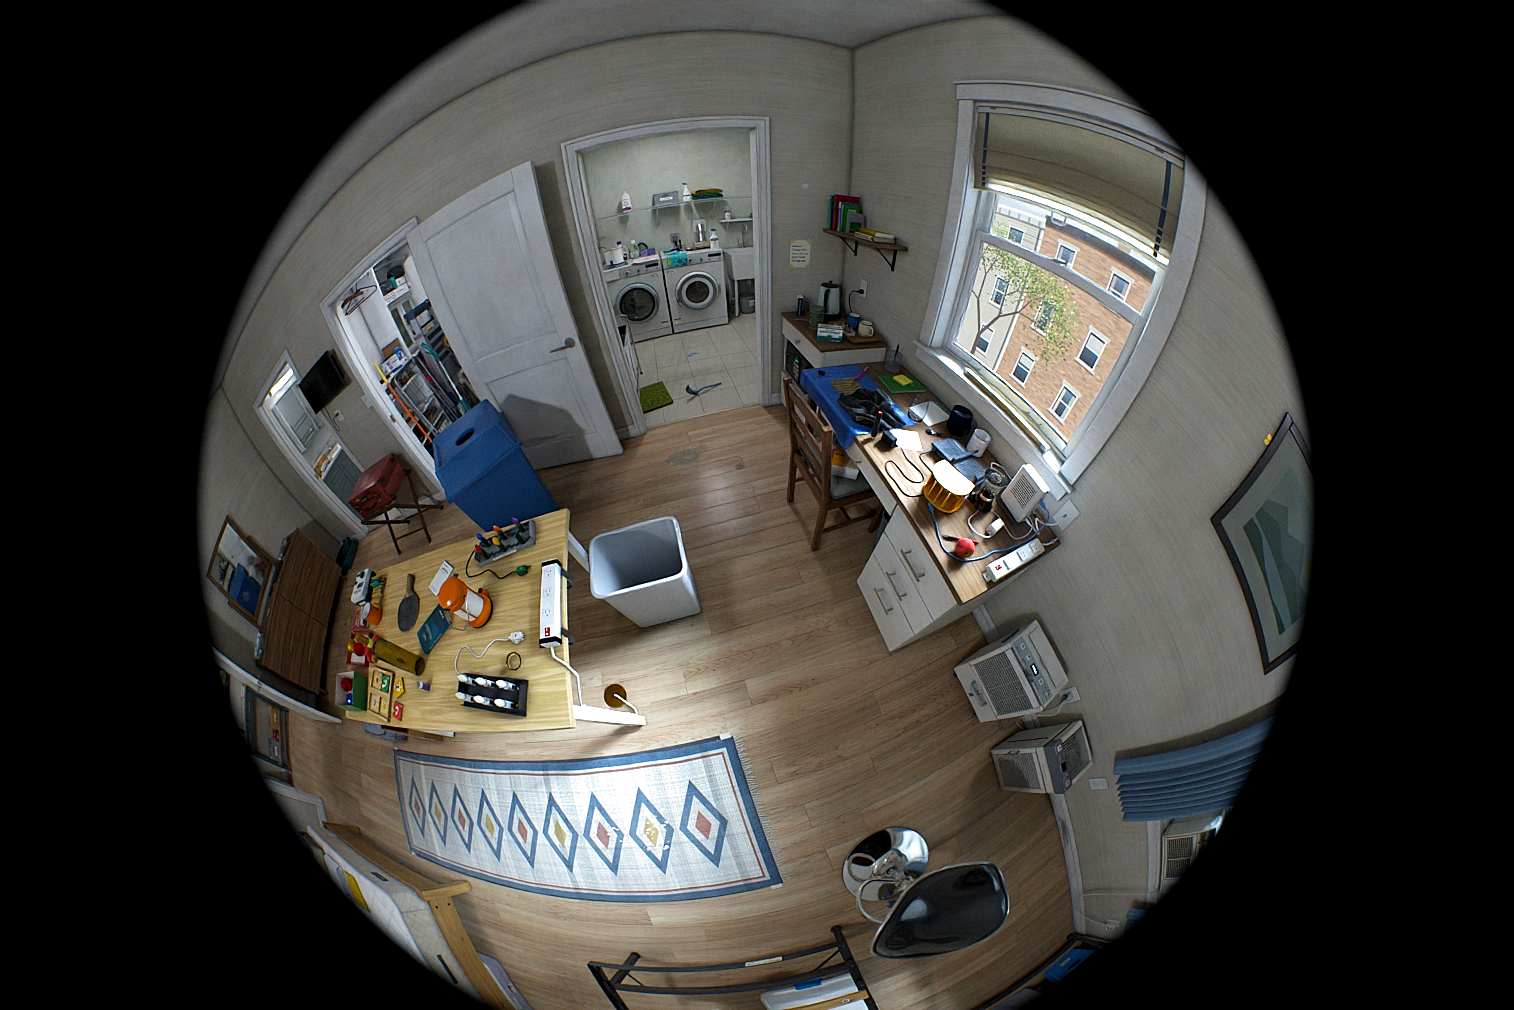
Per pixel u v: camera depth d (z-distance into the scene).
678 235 3.176
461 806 0.816
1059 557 0.932
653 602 1.320
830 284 1.731
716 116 0.853
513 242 0.992
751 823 0.990
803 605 1.606
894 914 0.375
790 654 1.460
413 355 1.620
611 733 1.223
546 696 0.691
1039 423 0.975
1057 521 0.919
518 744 1.126
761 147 1.058
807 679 1.384
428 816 0.684
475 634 0.777
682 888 0.774
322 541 1.429
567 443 2.123
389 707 0.546
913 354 1.508
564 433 2.051
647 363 3.165
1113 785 0.468
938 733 1.168
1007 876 0.592
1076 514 0.825
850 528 1.872
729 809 1.030
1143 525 0.547
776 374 2.380
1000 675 1.000
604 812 0.981
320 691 0.769
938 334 1.312
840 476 1.482
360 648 0.617
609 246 3.007
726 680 1.393
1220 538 0.243
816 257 1.702
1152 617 0.502
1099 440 0.665
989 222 0.793
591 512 1.995
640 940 0.544
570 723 0.655
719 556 1.787
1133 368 0.461
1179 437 0.368
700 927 0.637
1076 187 0.320
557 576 0.887
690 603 1.448
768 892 0.773
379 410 1.275
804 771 1.131
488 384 1.597
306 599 0.926
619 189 2.452
